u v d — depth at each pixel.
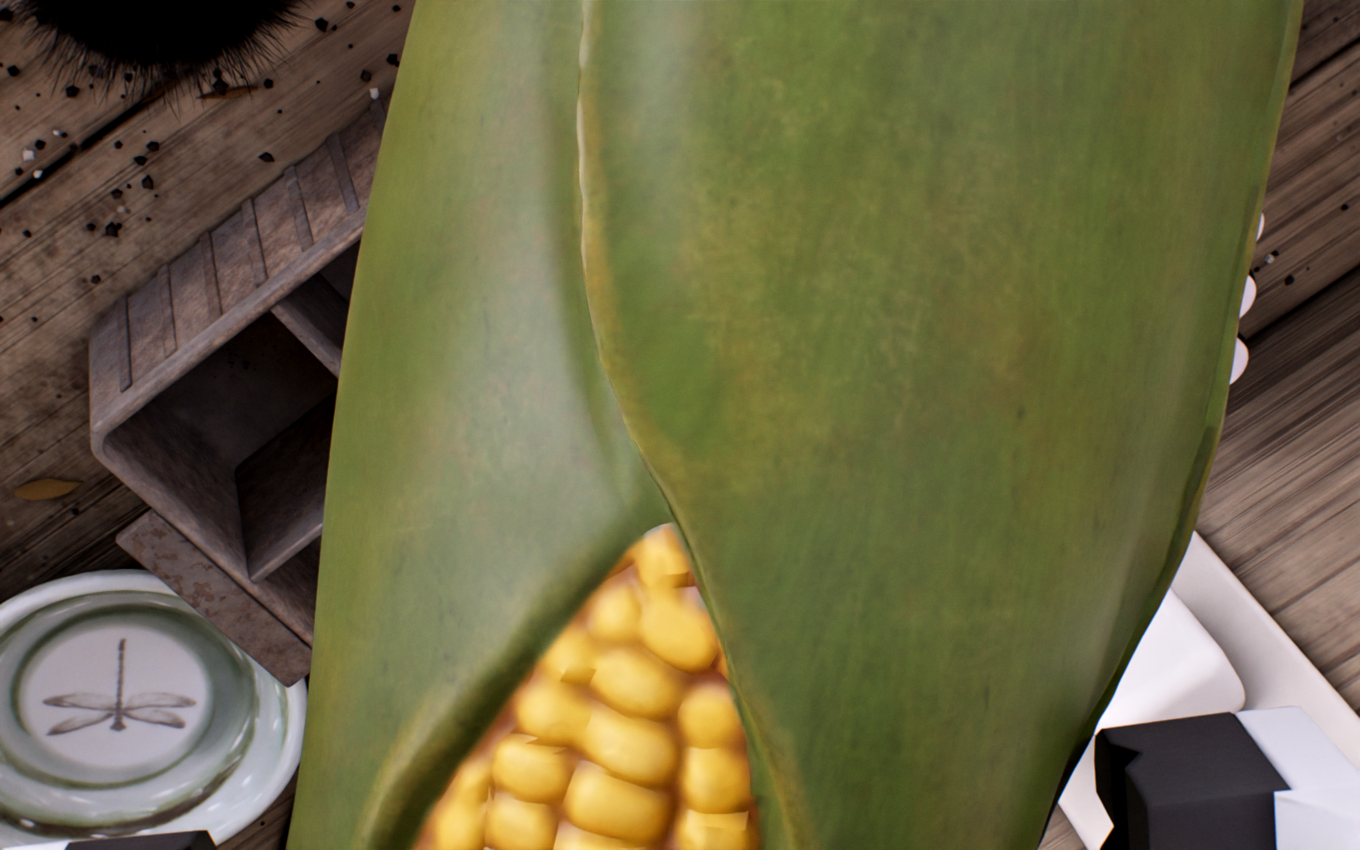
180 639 0.520
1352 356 0.555
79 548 0.512
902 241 0.110
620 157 0.110
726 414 0.109
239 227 0.467
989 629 0.117
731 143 0.109
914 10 0.110
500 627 0.115
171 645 0.520
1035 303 0.114
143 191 0.468
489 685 0.115
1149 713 0.467
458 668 0.116
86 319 0.481
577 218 0.112
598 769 0.115
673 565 0.111
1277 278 0.569
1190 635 0.472
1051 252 0.114
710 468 0.109
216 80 0.459
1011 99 0.112
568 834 0.116
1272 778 0.130
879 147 0.110
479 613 0.116
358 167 0.450
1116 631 0.135
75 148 0.457
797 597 0.111
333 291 0.486
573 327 0.113
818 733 0.113
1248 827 0.129
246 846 0.576
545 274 0.114
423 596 0.119
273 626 0.474
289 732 0.528
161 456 0.468
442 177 0.121
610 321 0.109
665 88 0.110
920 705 0.115
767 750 0.112
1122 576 0.130
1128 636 0.138
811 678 0.112
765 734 0.112
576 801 0.115
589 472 0.113
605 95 0.111
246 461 0.506
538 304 0.115
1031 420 0.115
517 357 0.115
